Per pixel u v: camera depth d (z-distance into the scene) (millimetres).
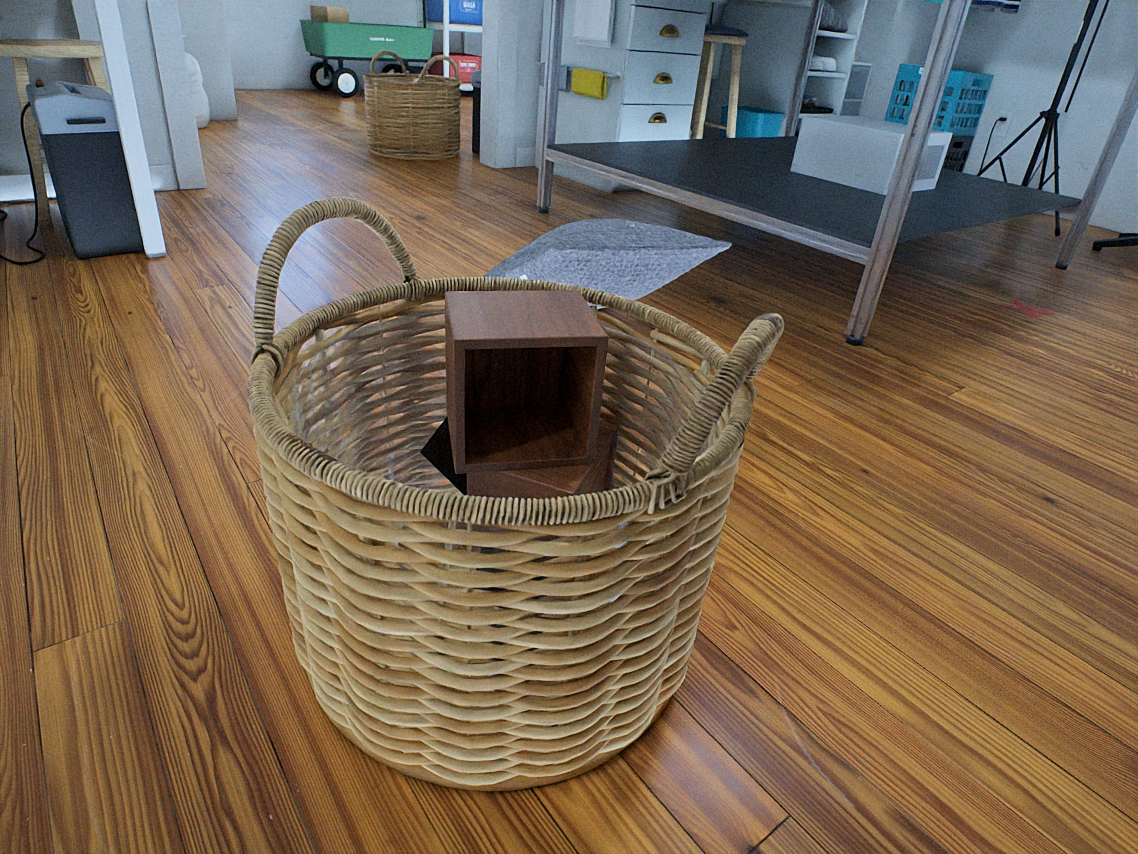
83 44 1734
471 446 730
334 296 1557
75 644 681
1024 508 1040
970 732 682
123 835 528
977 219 1785
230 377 1192
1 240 1718
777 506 995
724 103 3487
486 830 562
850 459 1125
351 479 437
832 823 590
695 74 2700
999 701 718
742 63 3343
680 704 687
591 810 585
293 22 4904
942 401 1342
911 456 1149
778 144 2734
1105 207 3016
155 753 591
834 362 1464
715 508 565
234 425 1061
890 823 593
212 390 1148
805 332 1601
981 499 1052
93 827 530
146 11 2017
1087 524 1015
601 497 443
